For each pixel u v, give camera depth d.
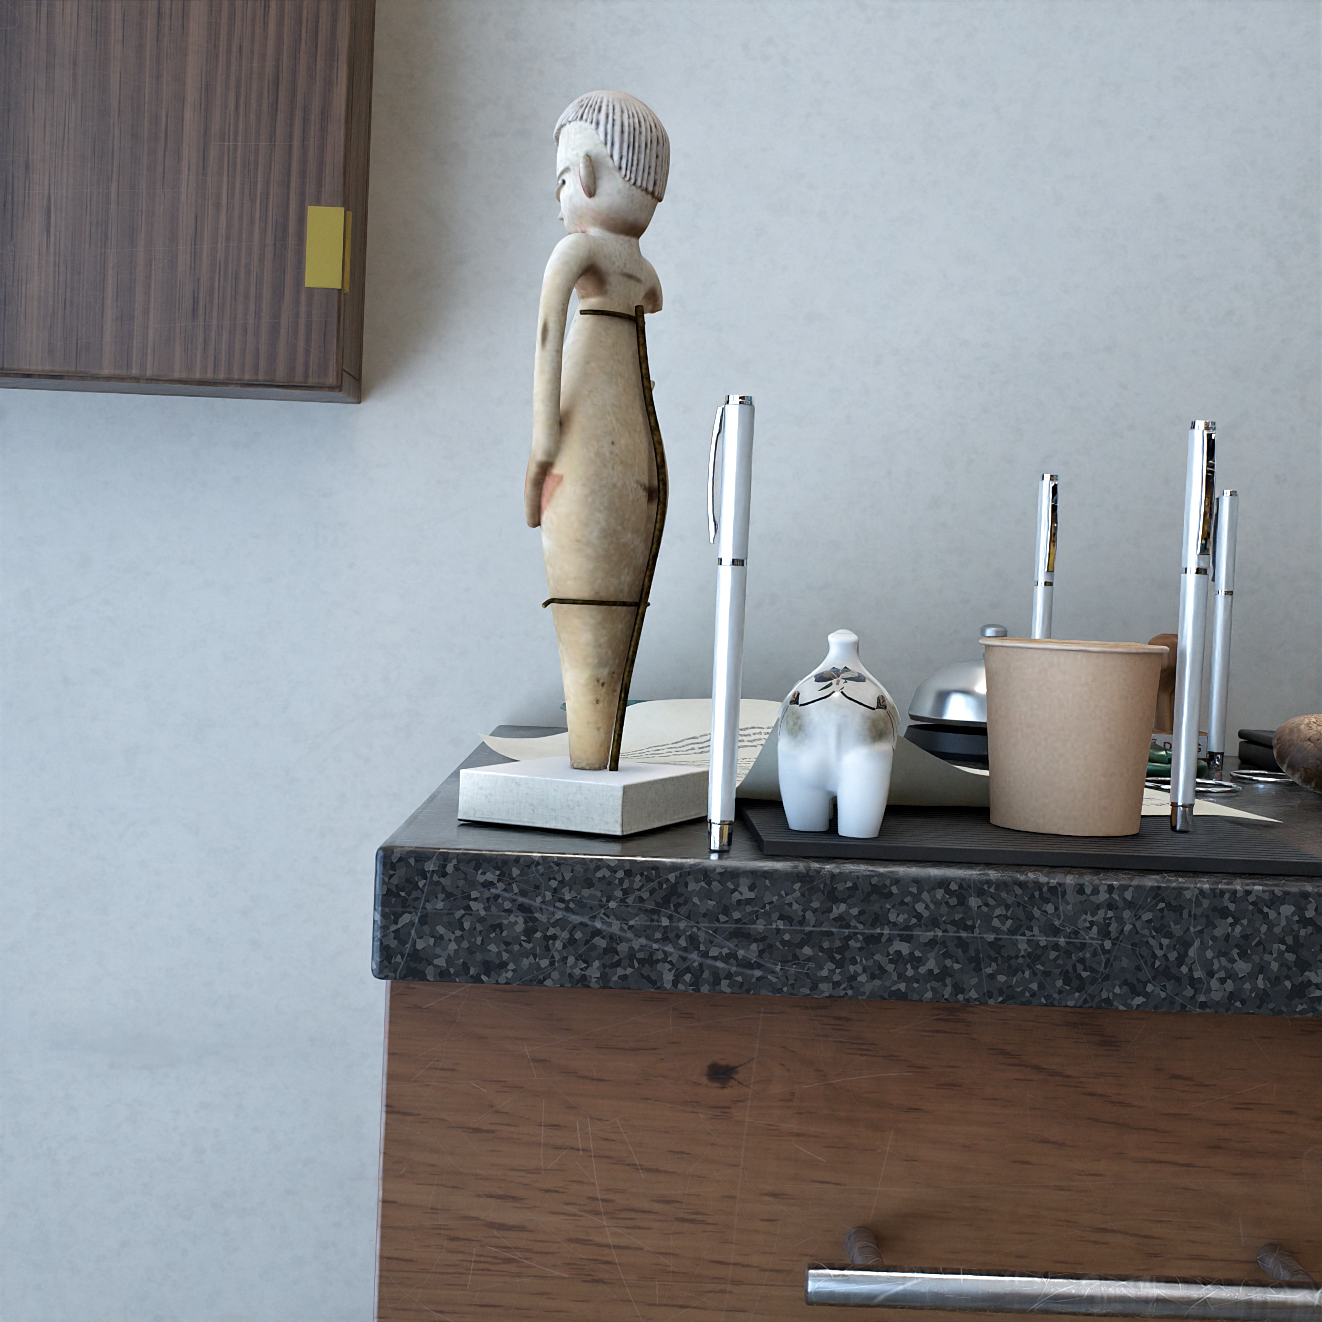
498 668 1.049
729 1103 0.593
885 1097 0.594
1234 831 0.656
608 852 0.572
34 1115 1.056
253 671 1.048
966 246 1.044
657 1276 0.595
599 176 0.617
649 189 0.624
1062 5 1.039
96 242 0.957
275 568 1.046
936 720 0.952
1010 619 1.052
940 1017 0.593
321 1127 1.058
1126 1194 0.596
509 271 1.041
